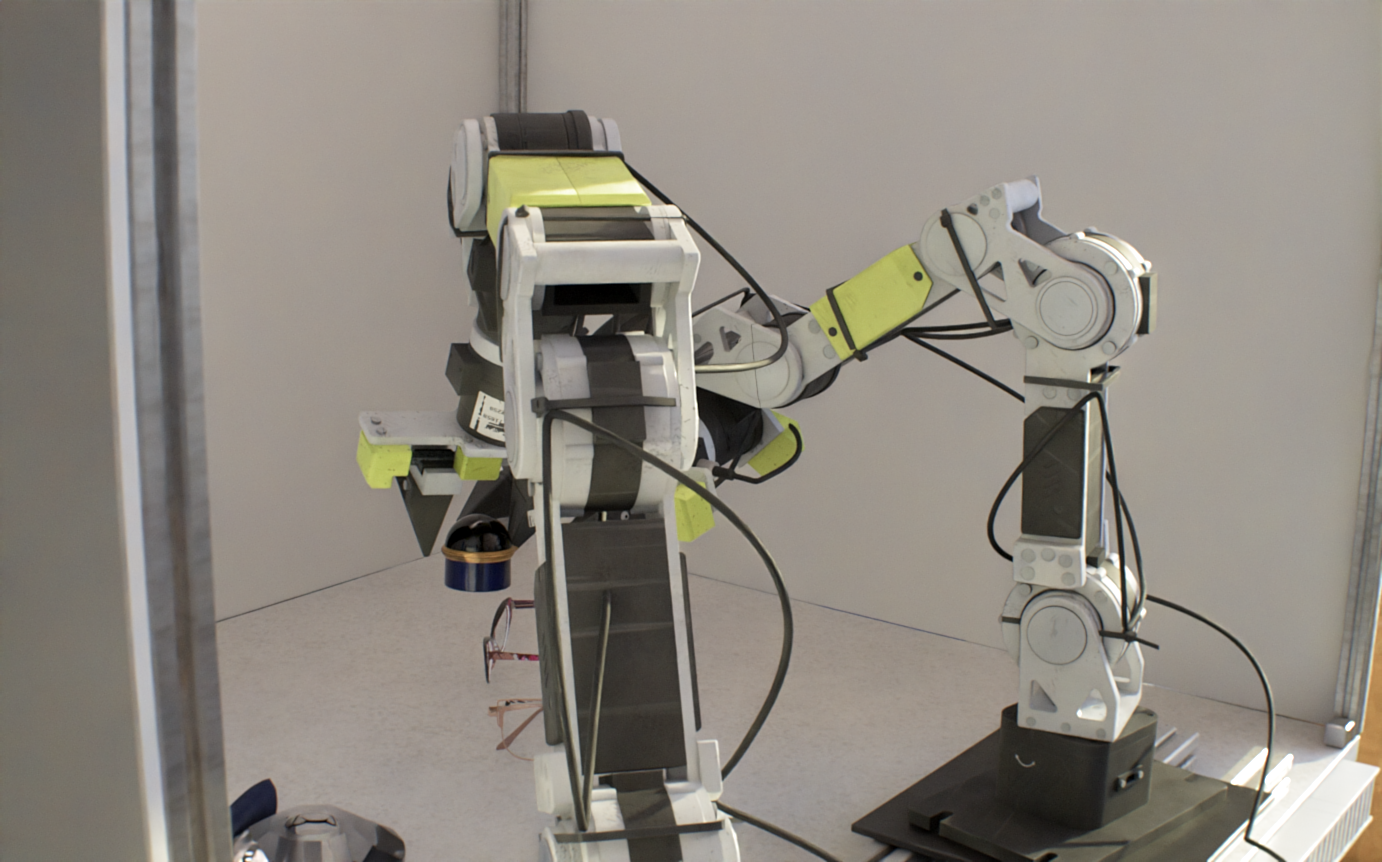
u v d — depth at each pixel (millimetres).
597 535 767
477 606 1593
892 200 1495
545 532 726
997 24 1406
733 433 1155
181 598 405
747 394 1106
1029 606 1061
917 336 1224
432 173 1666
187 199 385
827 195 1534
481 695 1383
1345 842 1217
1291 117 1271
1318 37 1247
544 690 774
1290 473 1318
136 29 366
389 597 1612
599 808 725
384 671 1429
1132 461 1399
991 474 1481
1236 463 1344
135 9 365
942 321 1485
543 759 750
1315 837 1147
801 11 1518
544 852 737
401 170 1633
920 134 1467
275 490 1568
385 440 958
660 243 765
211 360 1488
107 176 367
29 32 377
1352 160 1248
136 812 401
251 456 1539
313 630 1520
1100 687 1043
